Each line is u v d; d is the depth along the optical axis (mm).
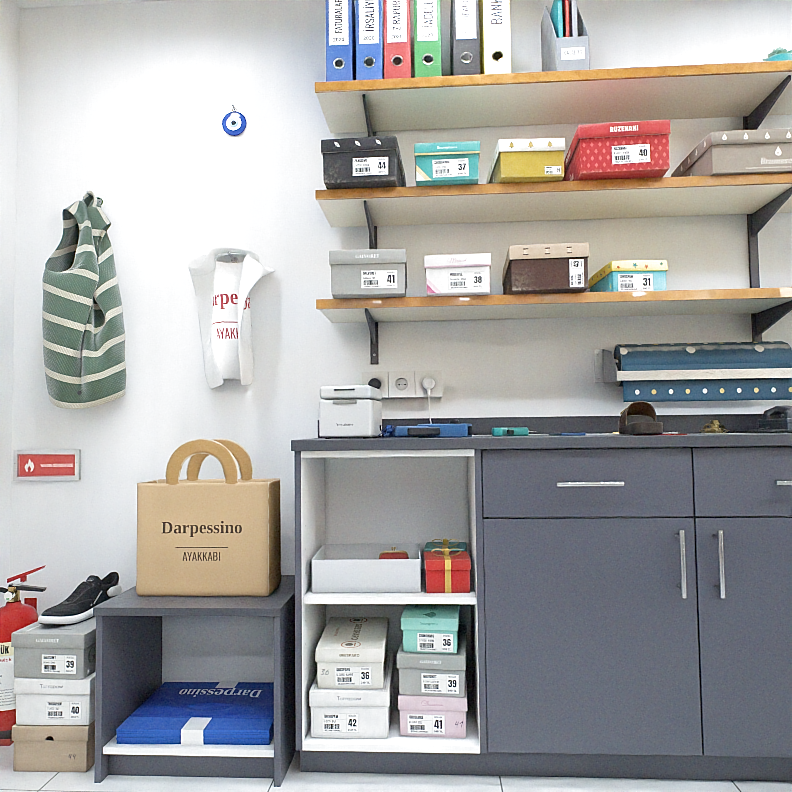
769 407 2084
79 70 2290
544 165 1832
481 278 1822
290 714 1837
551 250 1798
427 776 1755
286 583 2008
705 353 1974
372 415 1863
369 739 1749
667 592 1693
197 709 1891
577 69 1898
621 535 1708
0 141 2202
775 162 1812
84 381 2104
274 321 2200
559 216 2105
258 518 1858
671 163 2144
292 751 1854
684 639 1685
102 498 2205
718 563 1689
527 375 2138
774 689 1665
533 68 2189
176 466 1878
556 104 2029
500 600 1719
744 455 1699
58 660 1814
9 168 2246
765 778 1709
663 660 1685
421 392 2106
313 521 1934
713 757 1720
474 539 1793
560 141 1831
